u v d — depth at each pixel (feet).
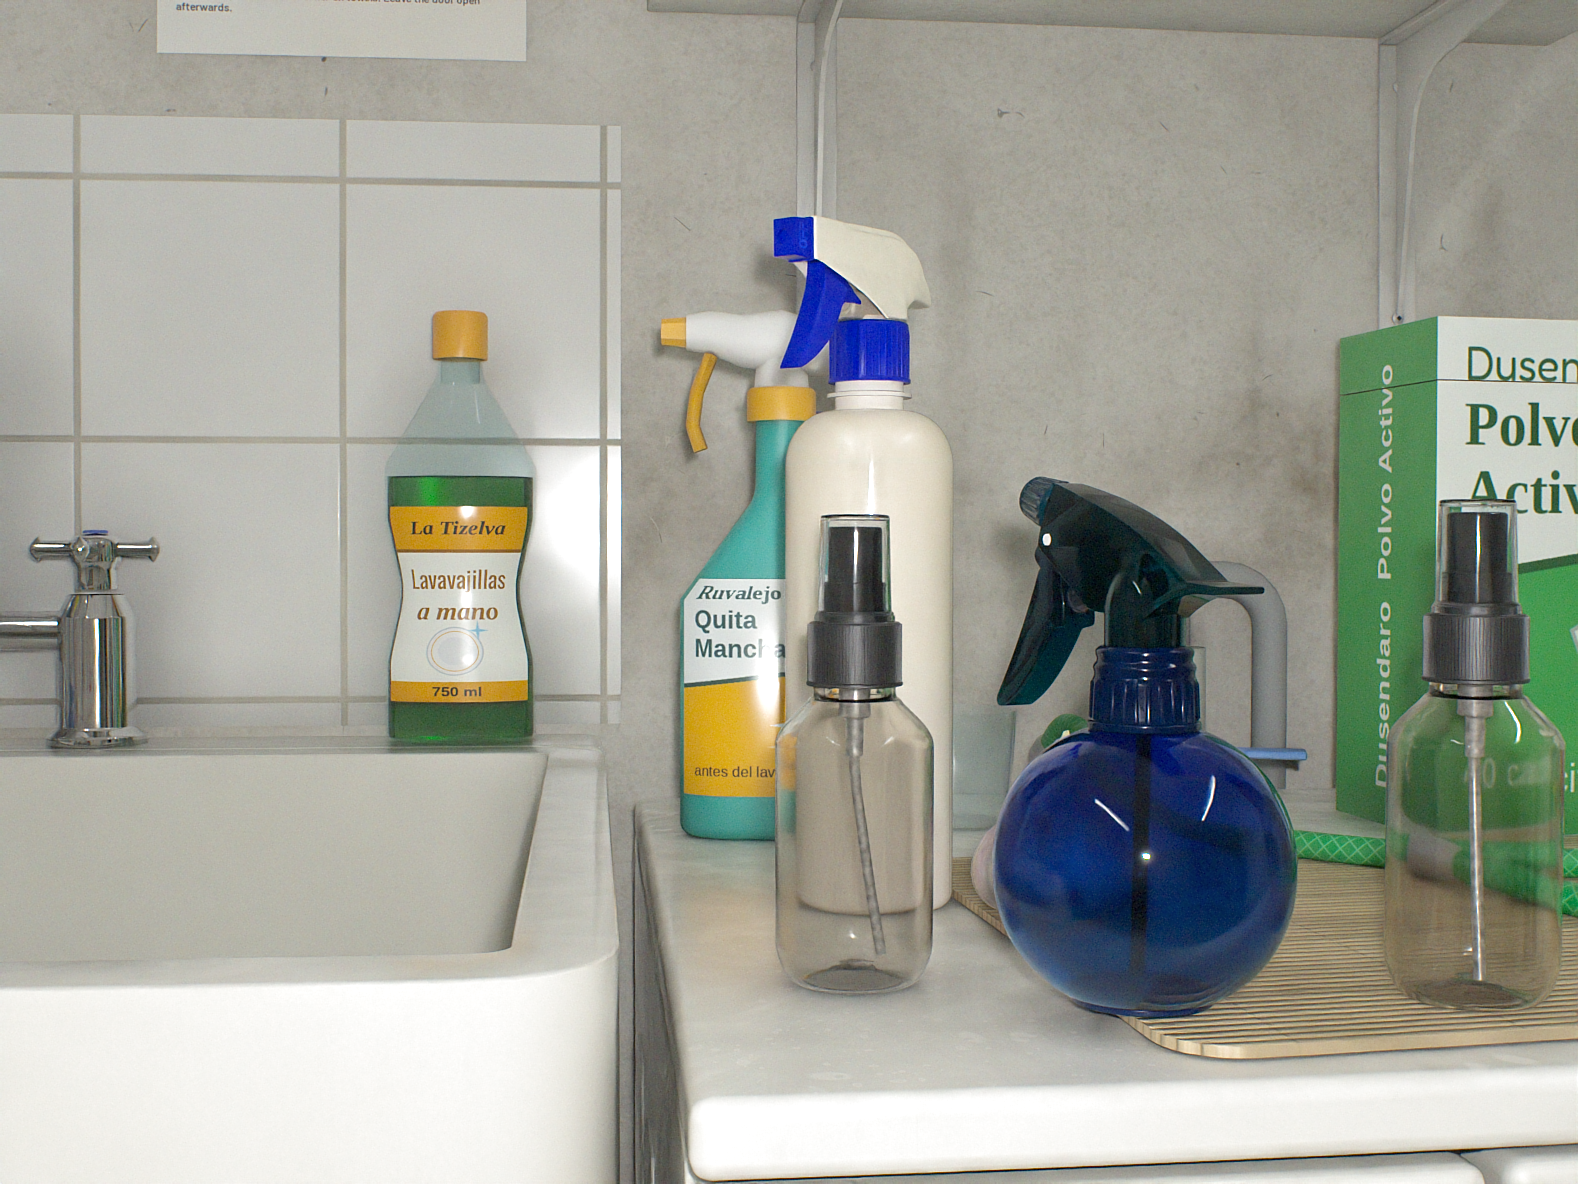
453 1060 1.508
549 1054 1.538
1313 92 3.608
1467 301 3.654
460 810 3.127
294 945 3.101
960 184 3.534
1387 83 3.604
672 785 3.501
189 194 3.370
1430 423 2.824
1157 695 1.715
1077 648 3.583
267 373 3.394
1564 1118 1.576
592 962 1.578
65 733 3.188
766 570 2.804
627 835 3.494
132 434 3.370
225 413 3.388
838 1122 1.505
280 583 3.407
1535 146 3.662
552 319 3.450
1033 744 3.296
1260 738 3.503
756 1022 1.745
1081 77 3.555
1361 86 3.618
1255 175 3.599
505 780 3.134
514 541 3.279
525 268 3.442
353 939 3.112
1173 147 3.579
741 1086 1.538
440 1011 1.506
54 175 3.343
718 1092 1.521
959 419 3.545
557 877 1.970
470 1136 1.512
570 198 3.448
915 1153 1.513
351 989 1.497
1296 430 3.621
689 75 3.471
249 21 3.375
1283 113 3.602
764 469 2.845
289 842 3.096
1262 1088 1.551
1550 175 3.667
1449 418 2.808
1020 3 3.391
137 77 3.358
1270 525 3.620
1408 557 2.892
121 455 3.369
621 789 3.491
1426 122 3.635
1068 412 3.569
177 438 3.379
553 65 3.442
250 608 3.402
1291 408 3.619
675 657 3.496
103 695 3.199
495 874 3.136
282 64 3.387
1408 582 2.892
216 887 3.085
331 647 3.420
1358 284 3.628
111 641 3.205
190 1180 1.487
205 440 3.385
